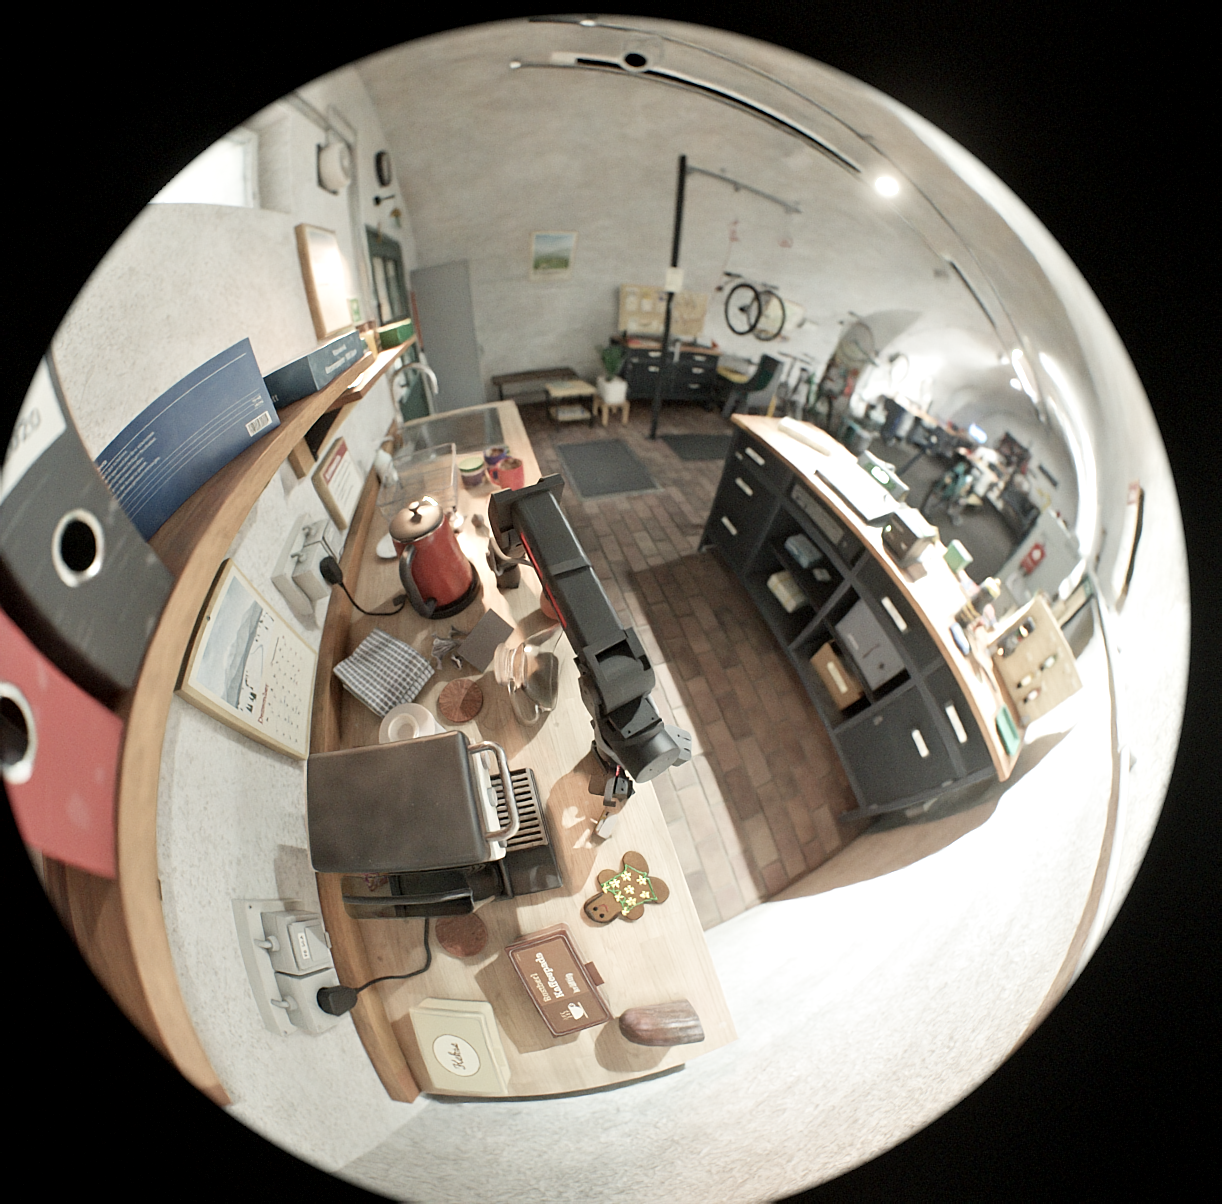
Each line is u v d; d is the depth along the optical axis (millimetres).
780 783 1344
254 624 385
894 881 592
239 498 145
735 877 1118
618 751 362
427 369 1019
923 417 4037
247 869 231
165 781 158
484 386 3373
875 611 967
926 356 2995
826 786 1312
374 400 1095
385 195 667
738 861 1156
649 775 355
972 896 236
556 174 1073
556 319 2876
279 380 227
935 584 807
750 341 3437
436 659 678
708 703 1586
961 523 3033
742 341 3436
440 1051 206
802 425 1354
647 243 2003
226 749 286
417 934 374
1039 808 220
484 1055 214
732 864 1151
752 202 1223
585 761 572
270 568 475
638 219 1682
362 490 966
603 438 3096
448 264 1500
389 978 286
